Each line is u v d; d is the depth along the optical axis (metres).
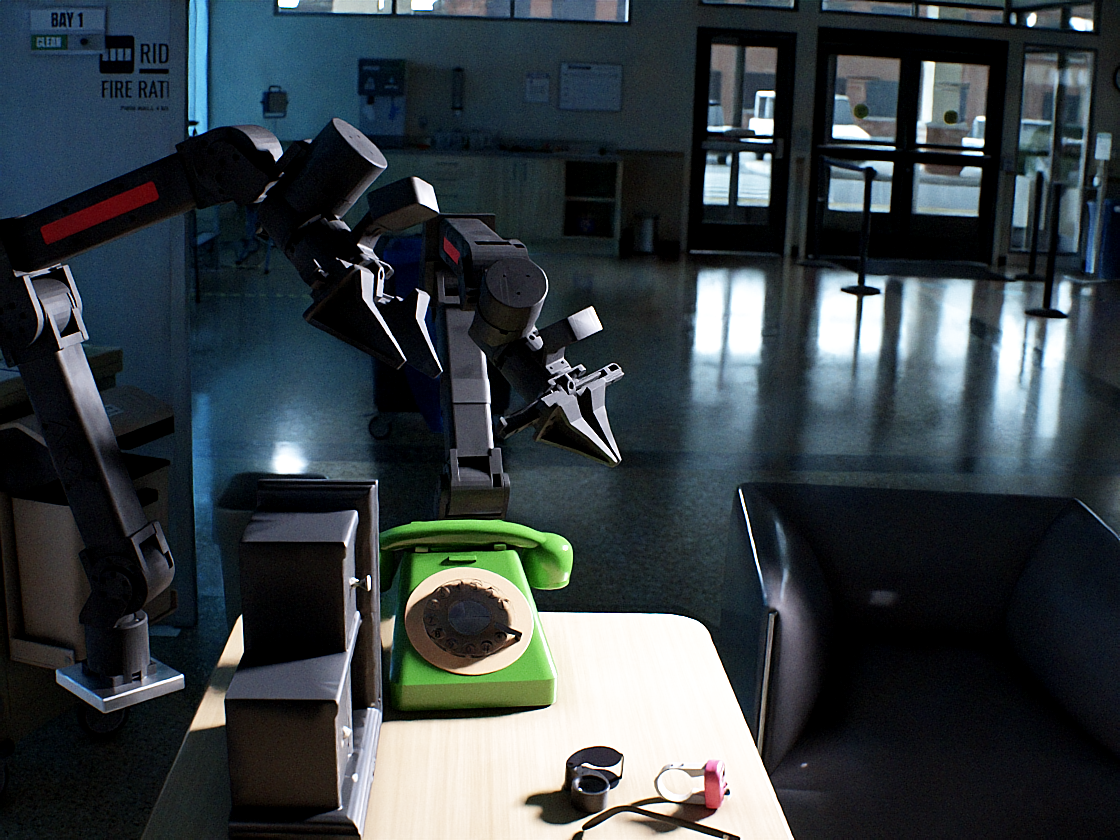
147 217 1.181
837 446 5.954
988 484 5.429
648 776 1.191
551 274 11.141
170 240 3.476
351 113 12.670
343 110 12.660
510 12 12.549
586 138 12.832
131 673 1.292
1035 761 2.111
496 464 1.606
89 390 1.261
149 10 3.339
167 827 1.068
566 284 10.598
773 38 12.782
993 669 2.393
